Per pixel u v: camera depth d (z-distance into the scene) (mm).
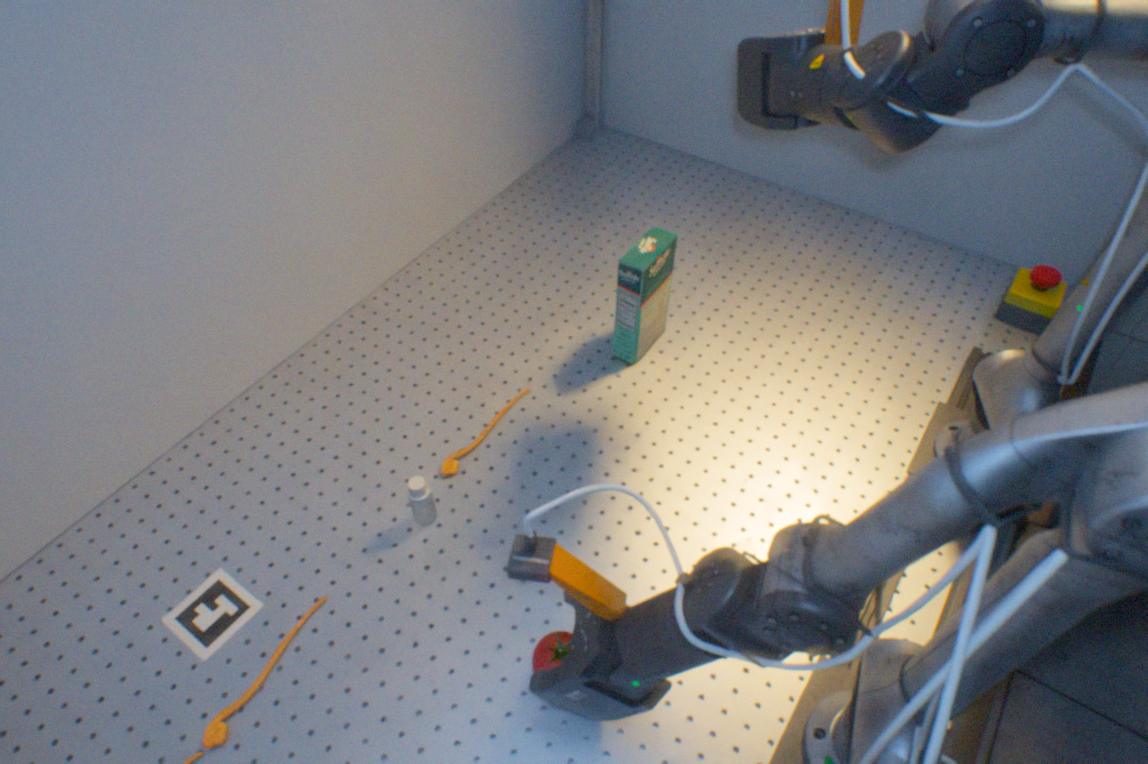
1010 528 875
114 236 781
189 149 810
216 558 860
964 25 502
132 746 725
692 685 758
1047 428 354
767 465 939
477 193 1284
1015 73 522
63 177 715
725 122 1330
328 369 1056
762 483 921
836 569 458
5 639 798
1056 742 1419
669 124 1402
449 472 926
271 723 738
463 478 930
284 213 955
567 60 1338
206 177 841
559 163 1403
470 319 1122
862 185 1255
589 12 1315
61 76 676
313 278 1046
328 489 921
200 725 737
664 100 1375
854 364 1052
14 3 624
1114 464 328
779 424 982
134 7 703
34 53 651
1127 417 334
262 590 833
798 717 702
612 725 733
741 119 1308
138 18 710
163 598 827
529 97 1290
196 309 906
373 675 768
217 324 942
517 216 1293
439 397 1019
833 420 986
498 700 750
